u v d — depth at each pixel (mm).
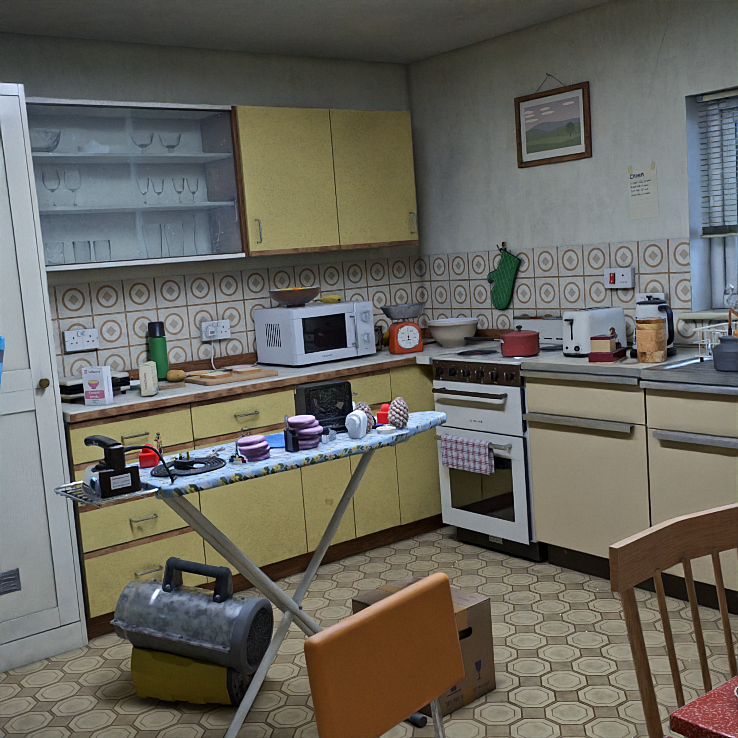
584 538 3966
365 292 5166
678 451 3556
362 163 4720
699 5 3893
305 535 4305
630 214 4273
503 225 4874
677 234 4104
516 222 4803
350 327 4610
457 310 5211
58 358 4166
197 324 4563
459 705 2990
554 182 4583
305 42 4557
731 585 3461
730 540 1872
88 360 4248
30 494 3574
